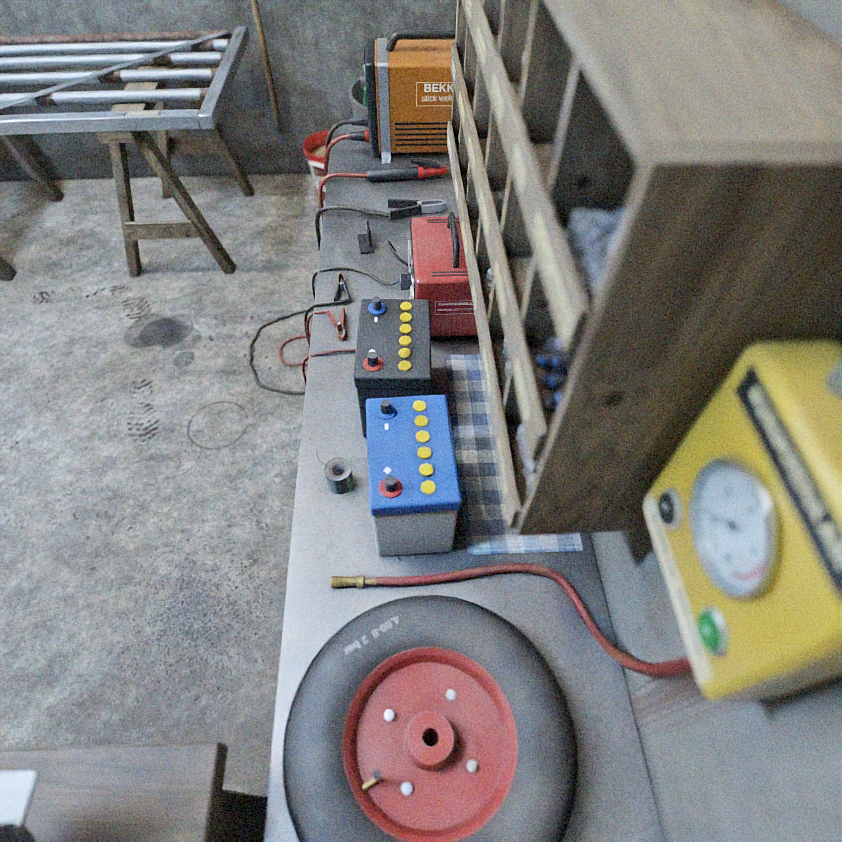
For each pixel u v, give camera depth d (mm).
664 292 349
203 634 1568
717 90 325
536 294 550
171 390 2111
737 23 398
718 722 570
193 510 1805
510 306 597
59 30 2438
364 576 901
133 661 1520
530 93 543
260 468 1906
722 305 361
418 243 1164
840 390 348
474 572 892
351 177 1607
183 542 1737
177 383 2132
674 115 303
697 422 454
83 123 1887
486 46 681
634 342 386
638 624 765
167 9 2404
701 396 441
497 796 663
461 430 1080
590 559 923
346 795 650
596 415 454
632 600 783
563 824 648
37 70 2563
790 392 354
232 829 775
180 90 2032
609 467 524
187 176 3037
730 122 300
